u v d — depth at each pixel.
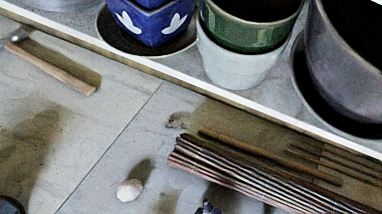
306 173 1.045
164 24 0.447
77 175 0.835
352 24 0.598
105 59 1.049
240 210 0.923
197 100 1.077
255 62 0.423
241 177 0.897
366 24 0.606
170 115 1.013
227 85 0.473
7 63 0.934
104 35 0.448
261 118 1.130
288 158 1.048
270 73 0.537
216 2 0.451
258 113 1.110
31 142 0.841
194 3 0.483
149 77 1.068
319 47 0.397
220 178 0.892
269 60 0.438
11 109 0.869
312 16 0.399
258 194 0.905
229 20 0.361
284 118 0.506
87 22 0.471
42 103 0.905
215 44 0.401
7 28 0.994
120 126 0.944
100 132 0.915
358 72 0.359
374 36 0.615
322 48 0.390
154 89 1.049
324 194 0.953
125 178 0.867
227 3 0.474
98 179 0.843
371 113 0.416
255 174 0.911
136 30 0.448
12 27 1.001
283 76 0.543
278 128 1.125
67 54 1.014
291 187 0.927
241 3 0.489
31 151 0.829
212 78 0.473
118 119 0.953
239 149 1.029
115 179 0.857
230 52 0.402
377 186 1.118
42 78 0.944
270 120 1.126
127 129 0.942
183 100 1.059
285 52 0.578
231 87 0.478
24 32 0.981
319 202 0.939
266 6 0.494
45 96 0.919
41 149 0.840
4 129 0.836
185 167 0.885
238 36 0.379
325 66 0.402
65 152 0.855
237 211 0.918
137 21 0.426
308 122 0.507
